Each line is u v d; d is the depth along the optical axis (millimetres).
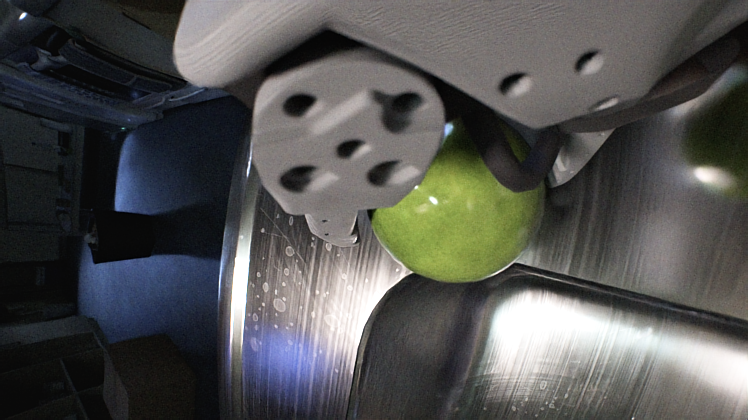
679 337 215
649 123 98
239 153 203
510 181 52
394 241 89
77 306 4378
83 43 910
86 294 3954
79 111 2030
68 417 2301
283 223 188
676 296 95
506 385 295
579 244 115
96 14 716
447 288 219
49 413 2311
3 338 2970
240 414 220
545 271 124
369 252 160
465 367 308
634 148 102
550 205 120
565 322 269
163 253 2128
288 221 186
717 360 203
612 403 243
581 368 260
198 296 1850
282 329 191
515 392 290
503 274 286
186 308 1948
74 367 2895
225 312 213
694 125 90
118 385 1592
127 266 2671
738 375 198
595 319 255
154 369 1777
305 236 180
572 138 65
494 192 76
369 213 96
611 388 245
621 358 242
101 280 3371
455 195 76
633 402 233
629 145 103
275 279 193
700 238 91
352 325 166
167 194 2091
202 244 1805
